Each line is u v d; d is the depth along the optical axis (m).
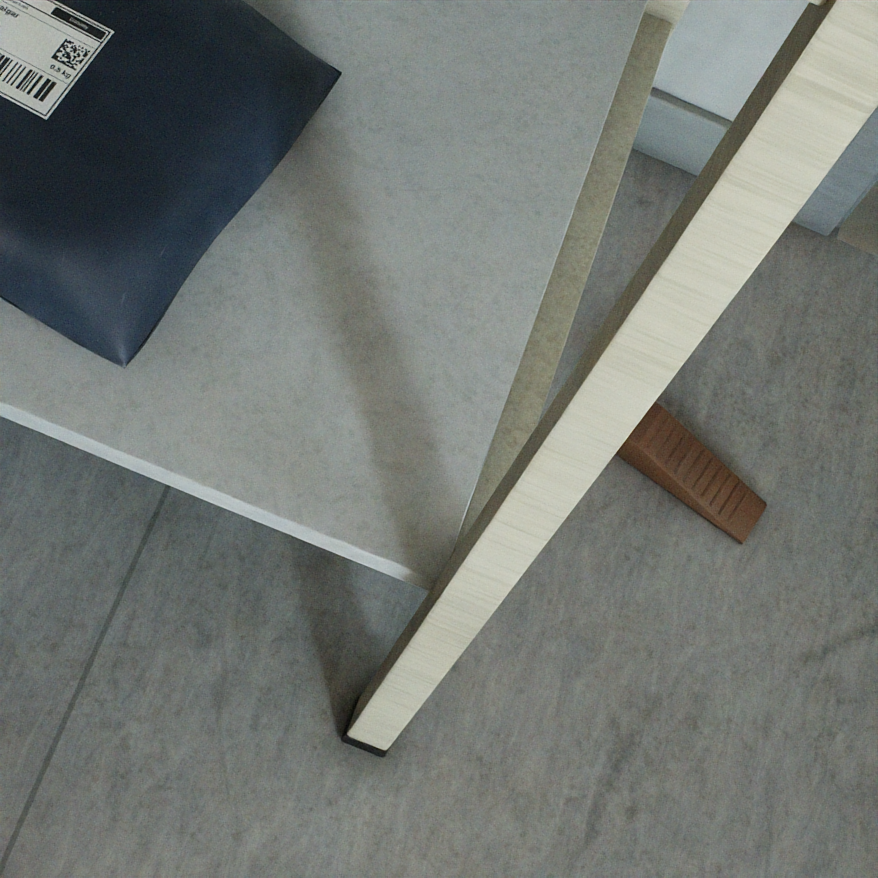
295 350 1.020
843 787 1.252
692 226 0.603
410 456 1.008
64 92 0.993
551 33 1.163
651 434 1.306
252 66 1.032
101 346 0.966
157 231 0.976
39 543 1.196
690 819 1.216
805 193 0.569
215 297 1.023
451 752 1.199
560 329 1.087
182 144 1.001
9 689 1.149
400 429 1.013
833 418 1.384
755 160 0.563
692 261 0.619
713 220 0.596
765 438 1.361
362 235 1.063
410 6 1.146
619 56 1.167
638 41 1.201
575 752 1.219
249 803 1.153
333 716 1.191
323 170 1.076
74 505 1.213
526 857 1.179
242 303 1.025
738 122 0.579
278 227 1.052
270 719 1.180
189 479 0.972
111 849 1.120
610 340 0.681
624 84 1.181
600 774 1.216
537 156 1.117
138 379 0.990
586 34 1.169
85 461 1.229
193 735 1.164
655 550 1.299
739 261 0.611
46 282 0.956
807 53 0.516
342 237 1.059
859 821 1.243
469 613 0.938
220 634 1.198
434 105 1.116
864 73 0.514
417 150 1.098
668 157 1.445
